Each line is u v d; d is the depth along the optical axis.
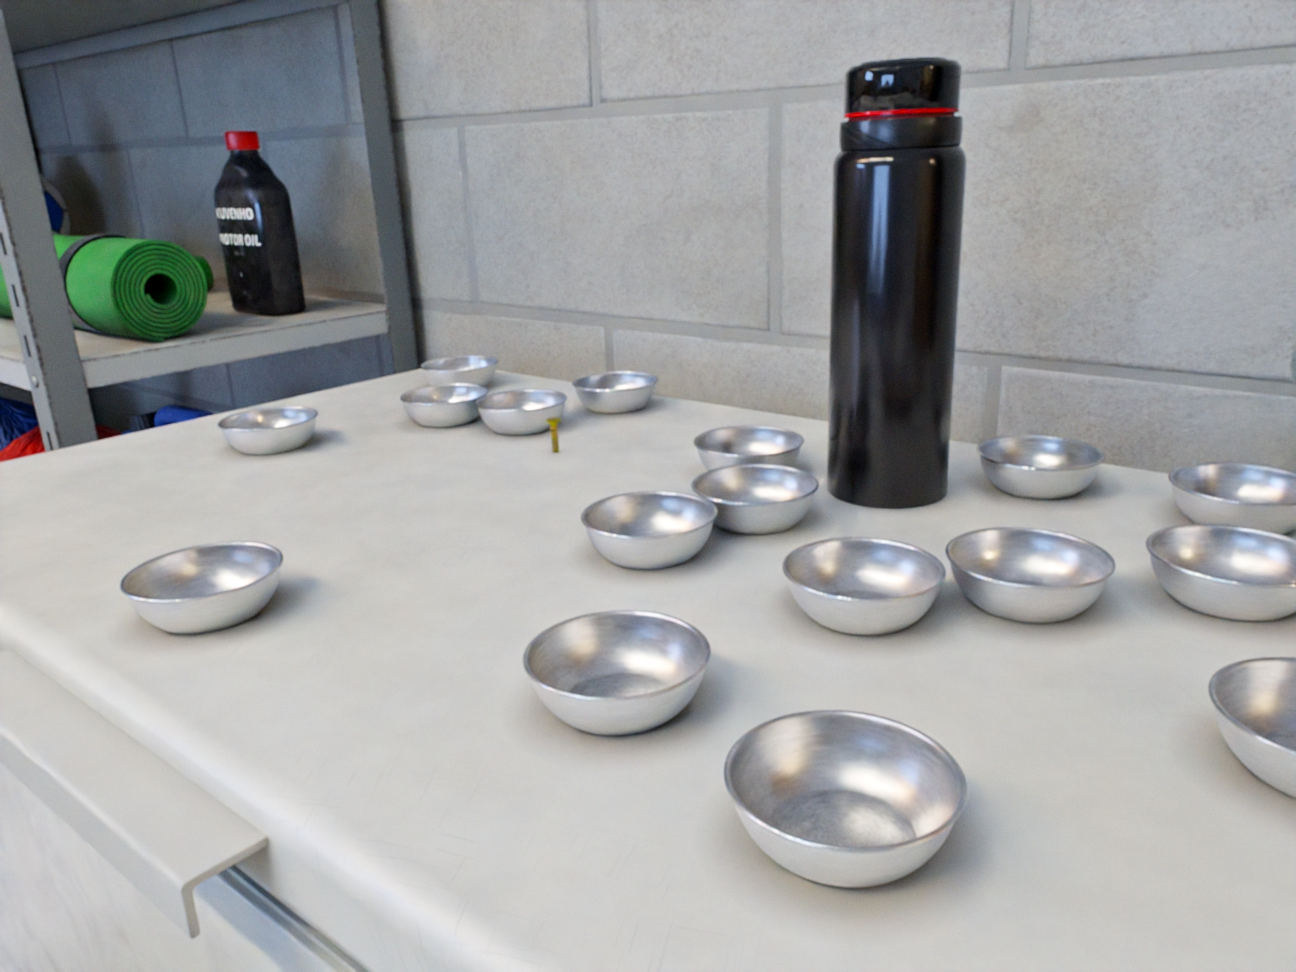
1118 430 0.816
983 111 0.819
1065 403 0.837
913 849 0.309
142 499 0.738
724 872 0.333
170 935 0.508
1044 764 0.384
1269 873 0.324
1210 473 0.640
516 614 0.527
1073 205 0.793
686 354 1.084
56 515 0.711
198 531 0.668
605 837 0.353
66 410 1.039
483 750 0.407
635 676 0.459
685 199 1.033
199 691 0.463
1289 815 0.351
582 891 0.328
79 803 0.414
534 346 1.238
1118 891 0.319
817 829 0.351
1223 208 0.729
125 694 0.468
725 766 0.346
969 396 0.890
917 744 0.362
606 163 1.088
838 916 0.313
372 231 1.387
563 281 1.176
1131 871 0.327
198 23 1.483
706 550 0.601
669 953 0.301
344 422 0.933
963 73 0.823
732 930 0.309
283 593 0.565
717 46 0.962
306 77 1.390
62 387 1.033
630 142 1.060
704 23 0.965
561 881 0.332
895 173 0.591
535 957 0.303
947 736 0.404
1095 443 0.830
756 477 0.675
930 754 0.357
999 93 0.807
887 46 0.857
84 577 0.600
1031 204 0.813
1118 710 0.418
